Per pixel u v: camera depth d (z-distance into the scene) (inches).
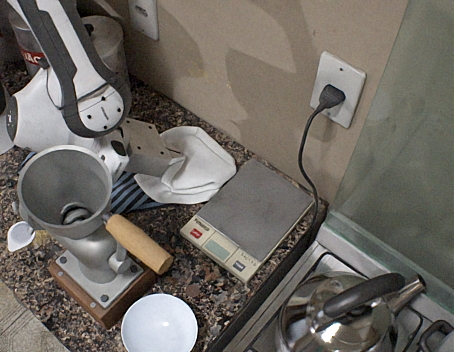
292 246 35.68
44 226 22.59
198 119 42.37
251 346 30.76
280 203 36.54
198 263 34.80
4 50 45.13
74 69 23.94
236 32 32.33
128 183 38.27
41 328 65.68
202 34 34.87
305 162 36.73
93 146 30.22
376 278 24.20
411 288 27.66
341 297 23.90
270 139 37.84
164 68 41.30
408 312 33.51
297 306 28.60
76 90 24.52
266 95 34.66
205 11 32.96
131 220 36.67
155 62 41.62
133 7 37.59
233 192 37.02
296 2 27.17
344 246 34.51
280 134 36.56
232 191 37.07
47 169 24.97
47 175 25.17
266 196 36.87
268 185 37.43
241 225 35.44
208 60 36.47
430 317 32.77
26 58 41.88
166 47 39.01
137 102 43.41
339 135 32.22
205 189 37.10
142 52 41.95
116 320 31.76
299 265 35.49
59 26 22.77
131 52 43.19
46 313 32.31
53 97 26.96
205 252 34.85
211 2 31.94
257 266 33.85
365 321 26.22
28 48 40.47
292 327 28.20
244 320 36.99
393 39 24.38
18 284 33.44
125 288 30.44
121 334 31.70
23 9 21.88
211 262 34.87
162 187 37.04
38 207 24.49
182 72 39.88
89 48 23.98
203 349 31.27
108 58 38.19
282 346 28.93
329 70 28.46
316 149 34.84
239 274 33.50
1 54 45.66
